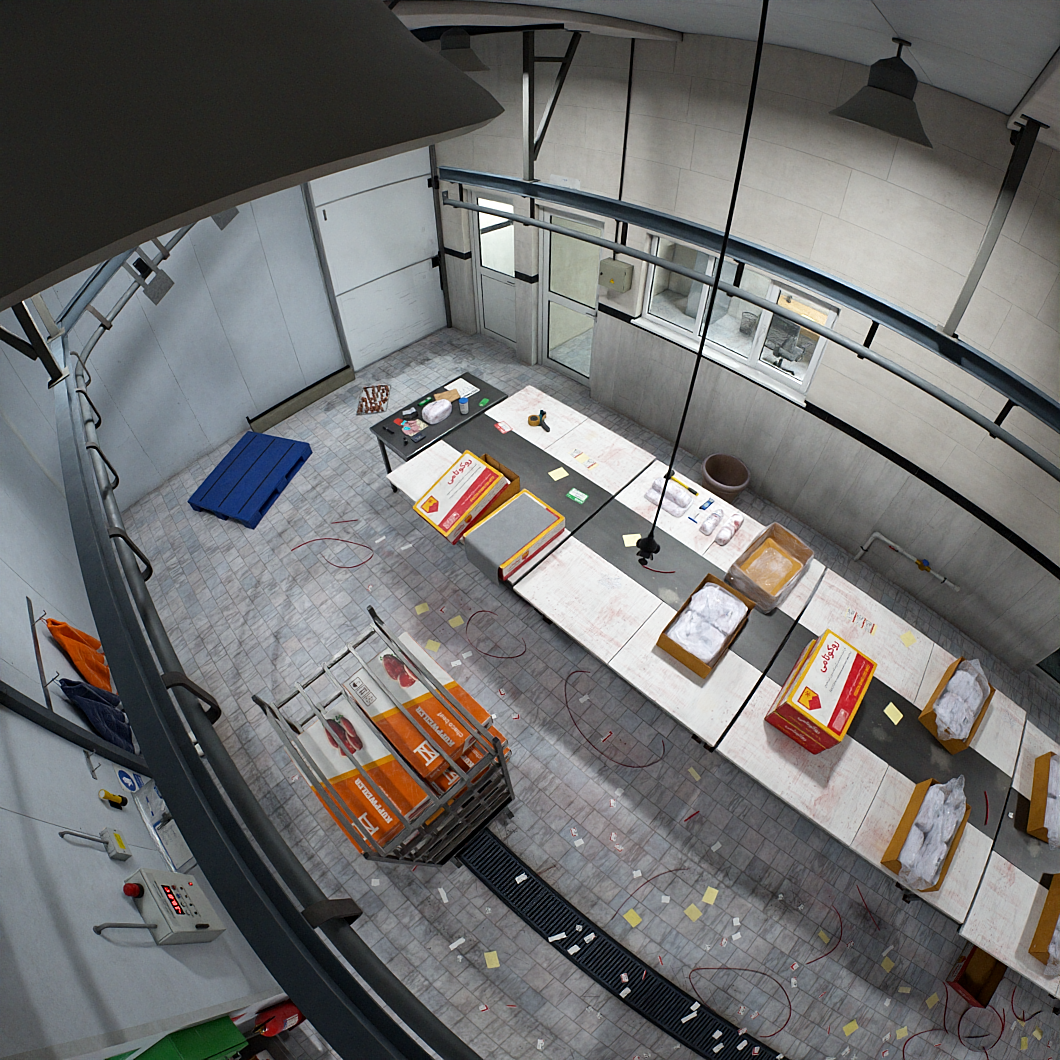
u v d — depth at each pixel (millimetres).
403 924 2562
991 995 1710
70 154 97
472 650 3902
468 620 4076
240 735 3328
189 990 1238
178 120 112
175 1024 1003
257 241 4468
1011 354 2466
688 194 3602
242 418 5569
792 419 4223
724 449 5020
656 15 1951
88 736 1981
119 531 1284
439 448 4164
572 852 2921
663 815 3072
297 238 4803
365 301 5861
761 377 4254
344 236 5093
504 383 6202
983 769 2308
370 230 5294
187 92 113
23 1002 572
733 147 3076
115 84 100
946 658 2861
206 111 117
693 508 3759
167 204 114
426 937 2516
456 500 3521
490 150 4640
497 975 2371
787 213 3141
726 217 3512
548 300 5722
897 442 3553
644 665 2942
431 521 3488
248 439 5335
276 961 548
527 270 5448
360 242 5297
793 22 1378
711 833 2969
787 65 2372
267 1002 1677
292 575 4317
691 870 2810
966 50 829
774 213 3213
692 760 3322
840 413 3825
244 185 126
